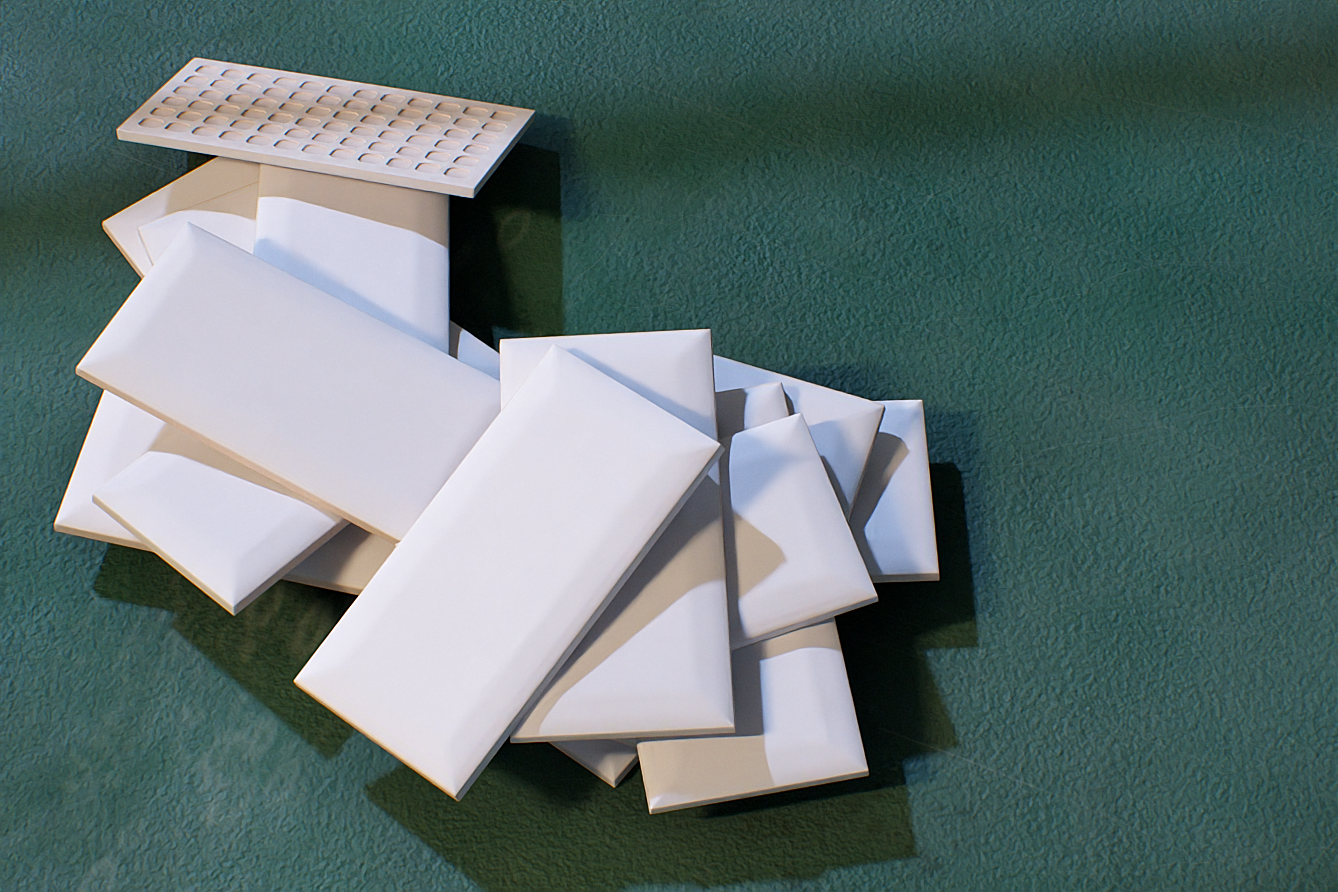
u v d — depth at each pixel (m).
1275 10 1.114
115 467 0.961
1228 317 1.026
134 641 0.950
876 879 0.899
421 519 0.918
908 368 1.013
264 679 0.942
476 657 0.890
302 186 1.031
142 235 1.034
